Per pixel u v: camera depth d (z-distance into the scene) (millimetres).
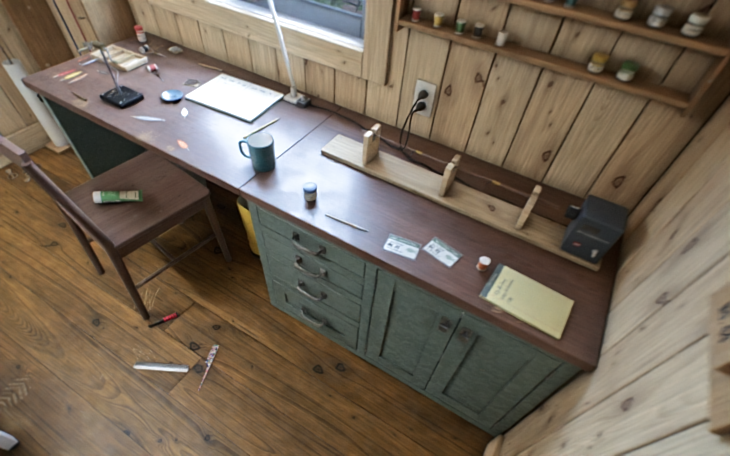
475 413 1364
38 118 2240
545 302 957
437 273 1005
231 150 1280
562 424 904
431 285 982
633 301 852
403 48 1223
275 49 1494
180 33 1705
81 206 1491
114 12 1713
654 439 554
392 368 1481
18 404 1446
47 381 1506
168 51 1698
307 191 1114
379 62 1276
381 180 1229
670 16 859
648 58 926
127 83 1508
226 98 1460
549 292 977
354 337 1477
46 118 2246
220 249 1973
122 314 1708
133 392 1499
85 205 1496
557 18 967
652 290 788
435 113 1325
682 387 548
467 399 1344
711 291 592
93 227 1279
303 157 1280
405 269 1007
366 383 1576
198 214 2120
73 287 1780
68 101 1405
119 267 1440
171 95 1465
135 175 1622
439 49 1167
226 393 1517
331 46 1331
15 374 1515
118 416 1440
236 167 1227
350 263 1151
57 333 1633
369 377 1593
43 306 1709
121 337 1639
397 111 1387
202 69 1615
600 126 1075
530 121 1166
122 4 1727
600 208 980
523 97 1131
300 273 1363
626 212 976
